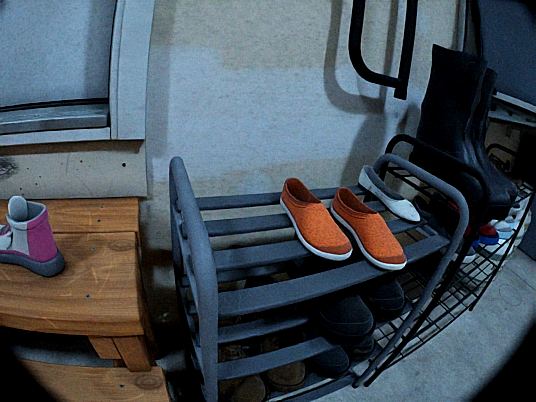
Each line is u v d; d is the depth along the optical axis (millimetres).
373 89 650
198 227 241
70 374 272
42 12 378
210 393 300
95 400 248
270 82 549
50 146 415
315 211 385
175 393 541
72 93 483
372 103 665
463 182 449
